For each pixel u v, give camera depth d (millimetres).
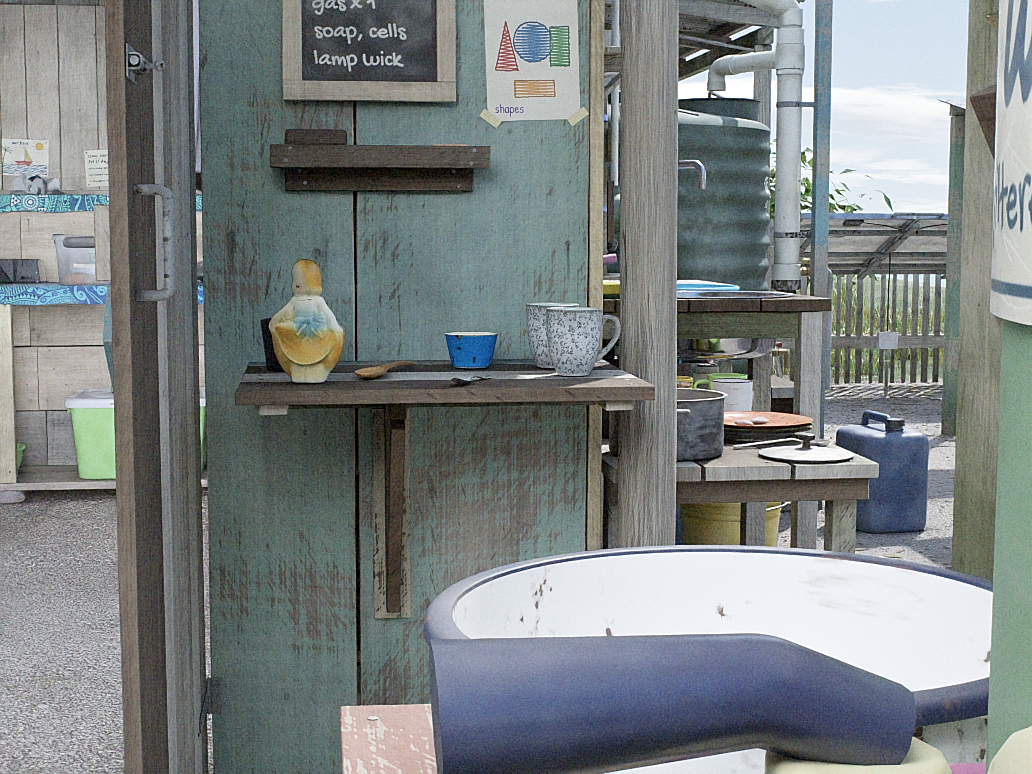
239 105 2516
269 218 2542
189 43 2412
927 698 610
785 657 183
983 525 1132
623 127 2495
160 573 1898
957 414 1177
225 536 2589
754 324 3527
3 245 6258
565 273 2616
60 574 4703
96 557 4948
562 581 871
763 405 3944
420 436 2613
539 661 179
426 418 2611
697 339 3546
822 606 885
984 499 1130
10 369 5863
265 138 2527
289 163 2449
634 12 2454
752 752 613
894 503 5354
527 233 2600
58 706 3404
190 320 2389
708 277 5727
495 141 2577
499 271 2601
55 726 3266
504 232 2595
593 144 2600
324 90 2496
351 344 2582
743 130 5775
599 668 179
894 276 10317
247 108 2518
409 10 2511
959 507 1175
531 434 2637
